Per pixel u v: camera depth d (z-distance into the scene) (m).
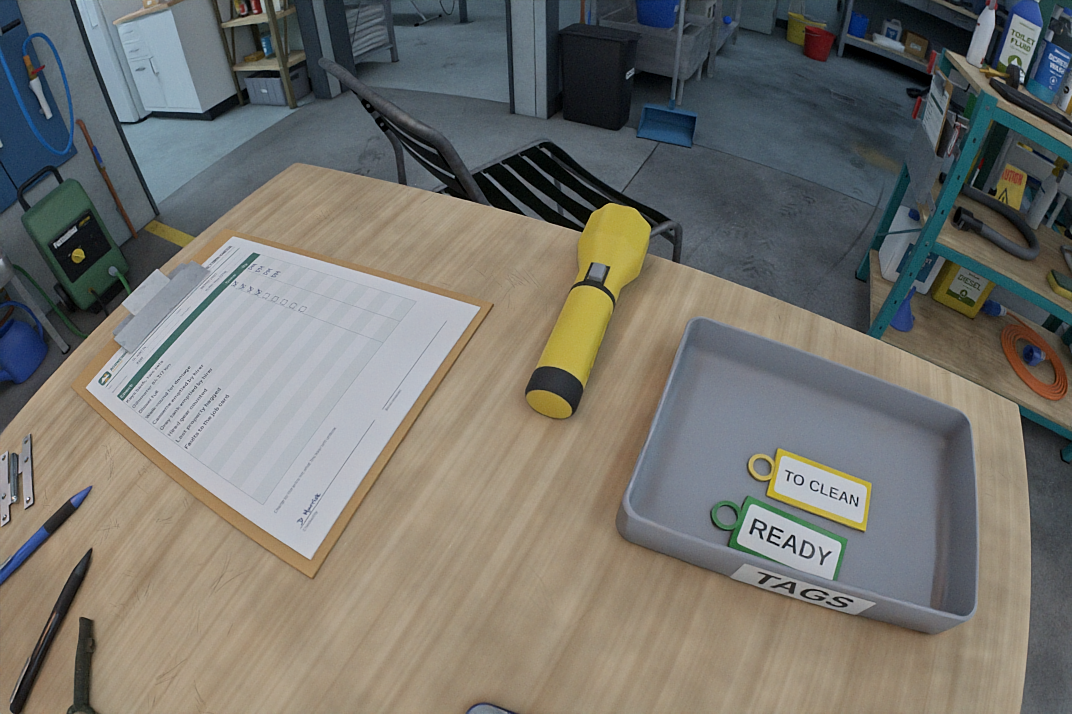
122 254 1.740
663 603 0.244
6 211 1.316
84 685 0.190
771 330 0.363
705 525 0.268
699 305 0.382
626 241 0.360
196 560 0.258
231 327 0.377
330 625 0.238
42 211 1.277
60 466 0.294
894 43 3.265
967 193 1.085
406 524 0.278
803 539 0.253
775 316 0.373
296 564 0.257
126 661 0.210
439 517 0.280
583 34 1.971
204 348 0.364
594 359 0.325
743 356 0.331
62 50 1.256
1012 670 0.178
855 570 0.240
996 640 0.194
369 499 0.288
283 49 2.444
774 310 0.377
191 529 0.271
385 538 0.272
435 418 0.324
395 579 0.257
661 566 0.257
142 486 0.288
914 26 3.332
